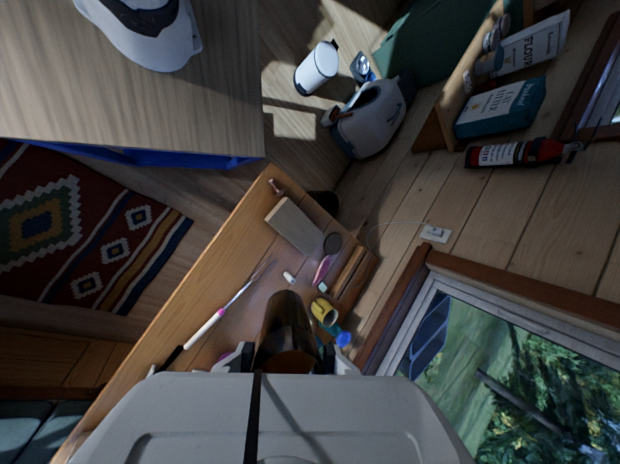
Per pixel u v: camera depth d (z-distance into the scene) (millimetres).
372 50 1523
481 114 835
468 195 823
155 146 397
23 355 731
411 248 872
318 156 1471
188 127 419
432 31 1209
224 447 90
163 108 391
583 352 496
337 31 1331
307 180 1466
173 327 507
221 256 533
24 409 608
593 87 684
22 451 623
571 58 834
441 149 1061
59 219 832
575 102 702
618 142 592
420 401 118
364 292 916
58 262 859
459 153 967
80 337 904
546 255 569
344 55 1401
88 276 922
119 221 938
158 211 1010
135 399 106
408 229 935
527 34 836
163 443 89
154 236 1027
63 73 315
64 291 888
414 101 1510
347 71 1444
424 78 1461
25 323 849
